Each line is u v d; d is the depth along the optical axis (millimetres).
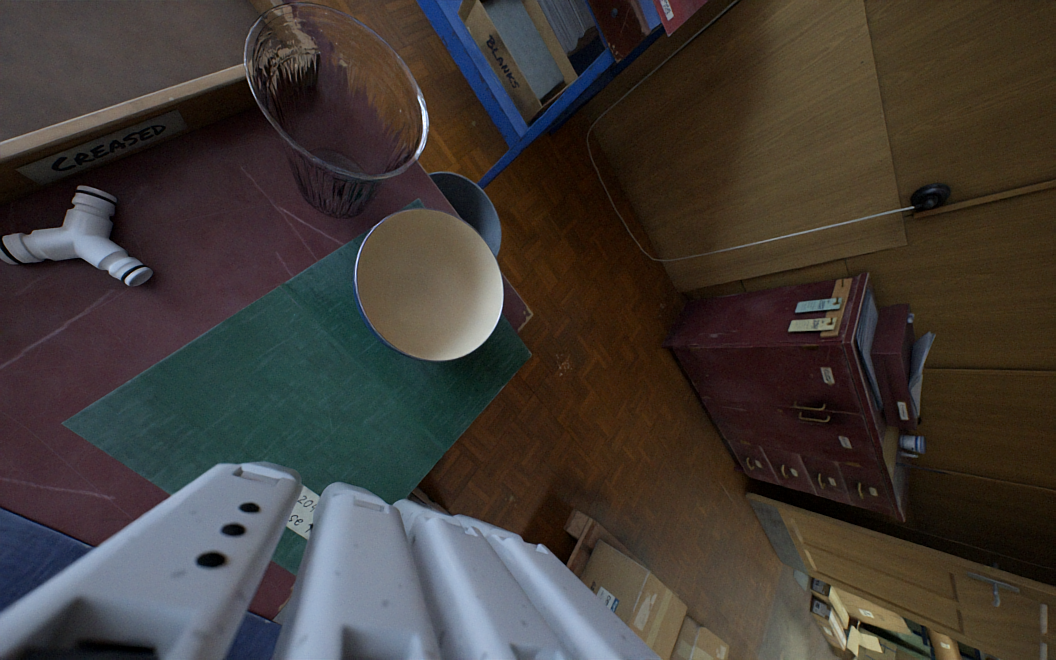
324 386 283
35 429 200
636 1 561
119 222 221
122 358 220
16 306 197
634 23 576
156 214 230
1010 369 1307
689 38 1177
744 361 1537
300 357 274
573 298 1485
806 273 1512
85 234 201
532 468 1335
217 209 248
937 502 1956
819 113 1123
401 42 1087
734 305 1714
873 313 1307
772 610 2575
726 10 1081
